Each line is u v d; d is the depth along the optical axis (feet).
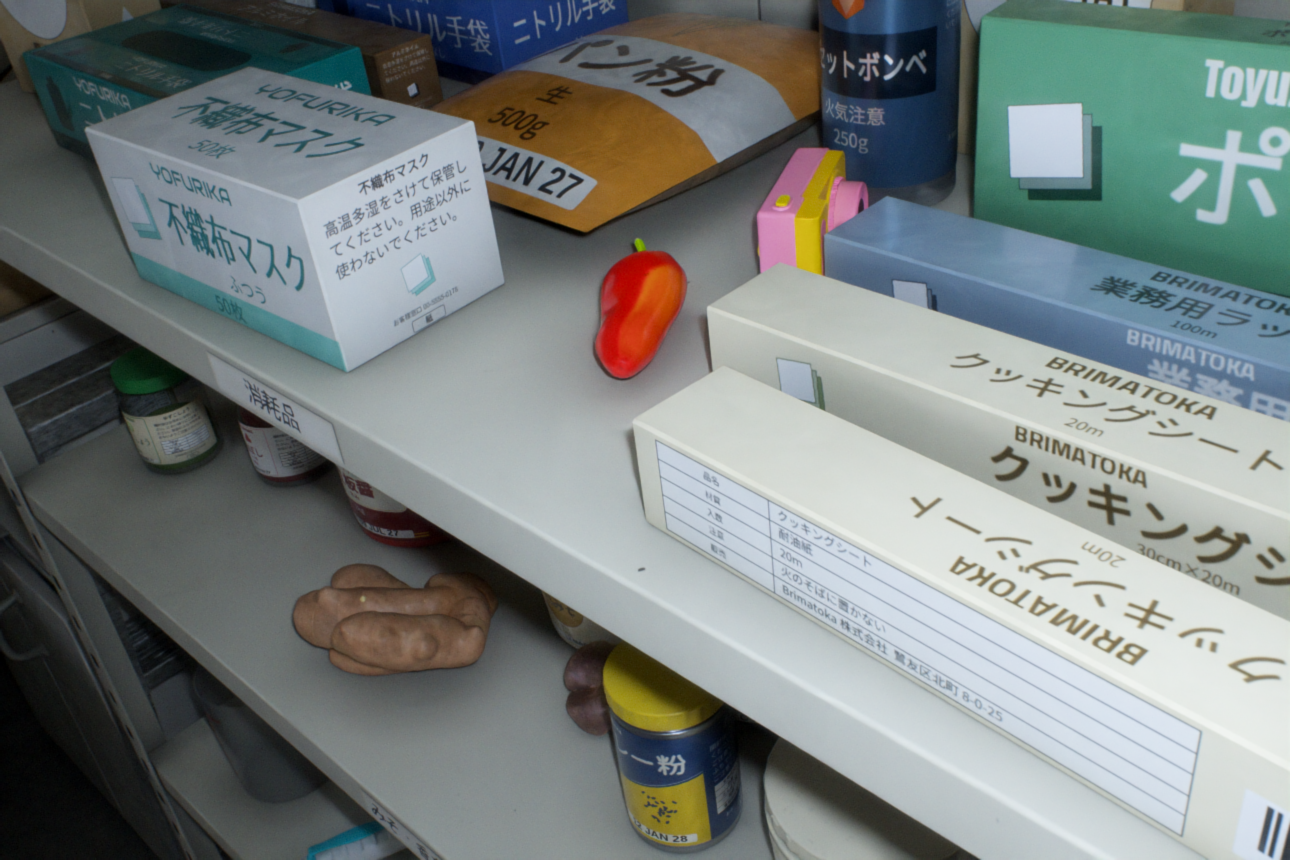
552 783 2.580
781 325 1.591
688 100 2.236
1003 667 1.162
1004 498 1.263
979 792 1.172
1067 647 1.091
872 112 2.055
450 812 2.548
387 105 2.048
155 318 2.163
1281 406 1.419
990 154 1.819
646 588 1.441
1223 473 1.258
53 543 3.917
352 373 1.915
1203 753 1.025
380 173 1.846
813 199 1.888
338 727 2.775
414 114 1.998
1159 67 1.609
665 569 1.465
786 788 2.135
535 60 2.478
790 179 1.950
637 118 2.196
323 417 1.850
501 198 2.150
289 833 4.059
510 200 2.137
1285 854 1.009
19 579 5.030
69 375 4.162
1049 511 1.401
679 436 1.415
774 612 1.386
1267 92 1.544
